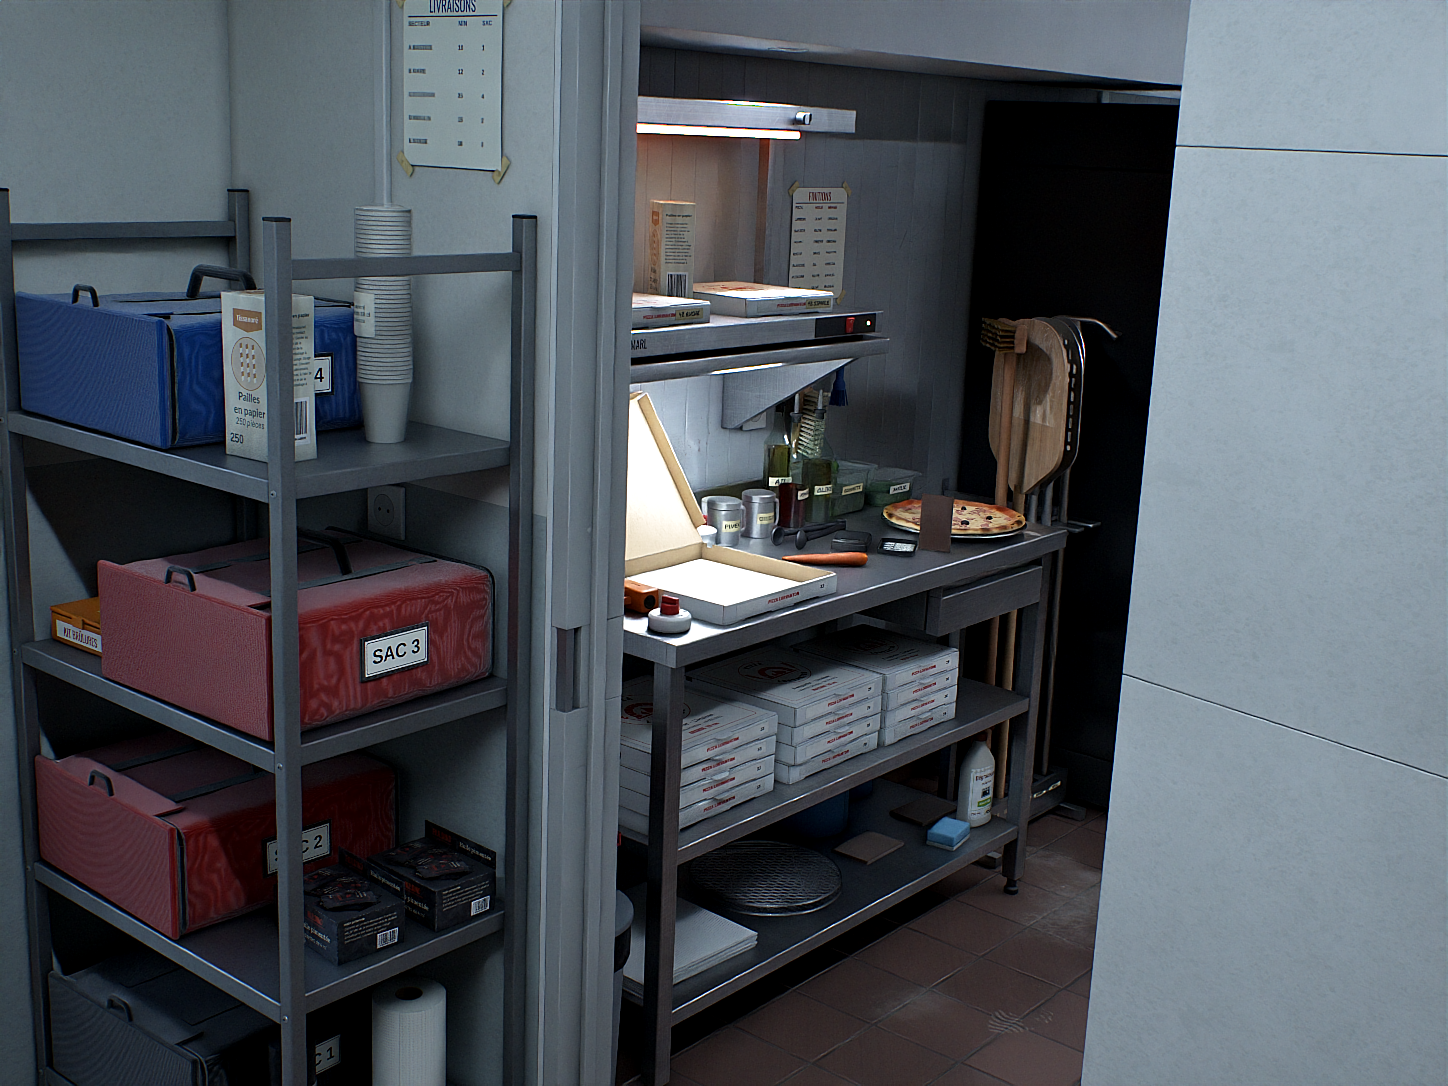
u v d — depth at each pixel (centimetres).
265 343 207.1
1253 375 165.0
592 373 238.5
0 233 245.8
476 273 244.7
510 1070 263.7
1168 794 178.8
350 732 229.0
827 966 368.5
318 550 255.6
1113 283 431.1
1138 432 433.1
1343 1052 166.4
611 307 237.3
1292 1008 170.3
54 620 261.2
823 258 405.6
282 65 266.1
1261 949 172.3
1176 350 171.4
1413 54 148.9
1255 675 168.9
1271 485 164.9
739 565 339.4
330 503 275.7
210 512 288.1
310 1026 264.6
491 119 237.3
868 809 408.8
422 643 239.4
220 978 237.2
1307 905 167.5
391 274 217.5
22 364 248.0
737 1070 326.2
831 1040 338.5
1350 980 164.8
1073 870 423.3
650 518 336.9
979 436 463.8
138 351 225.9
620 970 294.1
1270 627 166.9
